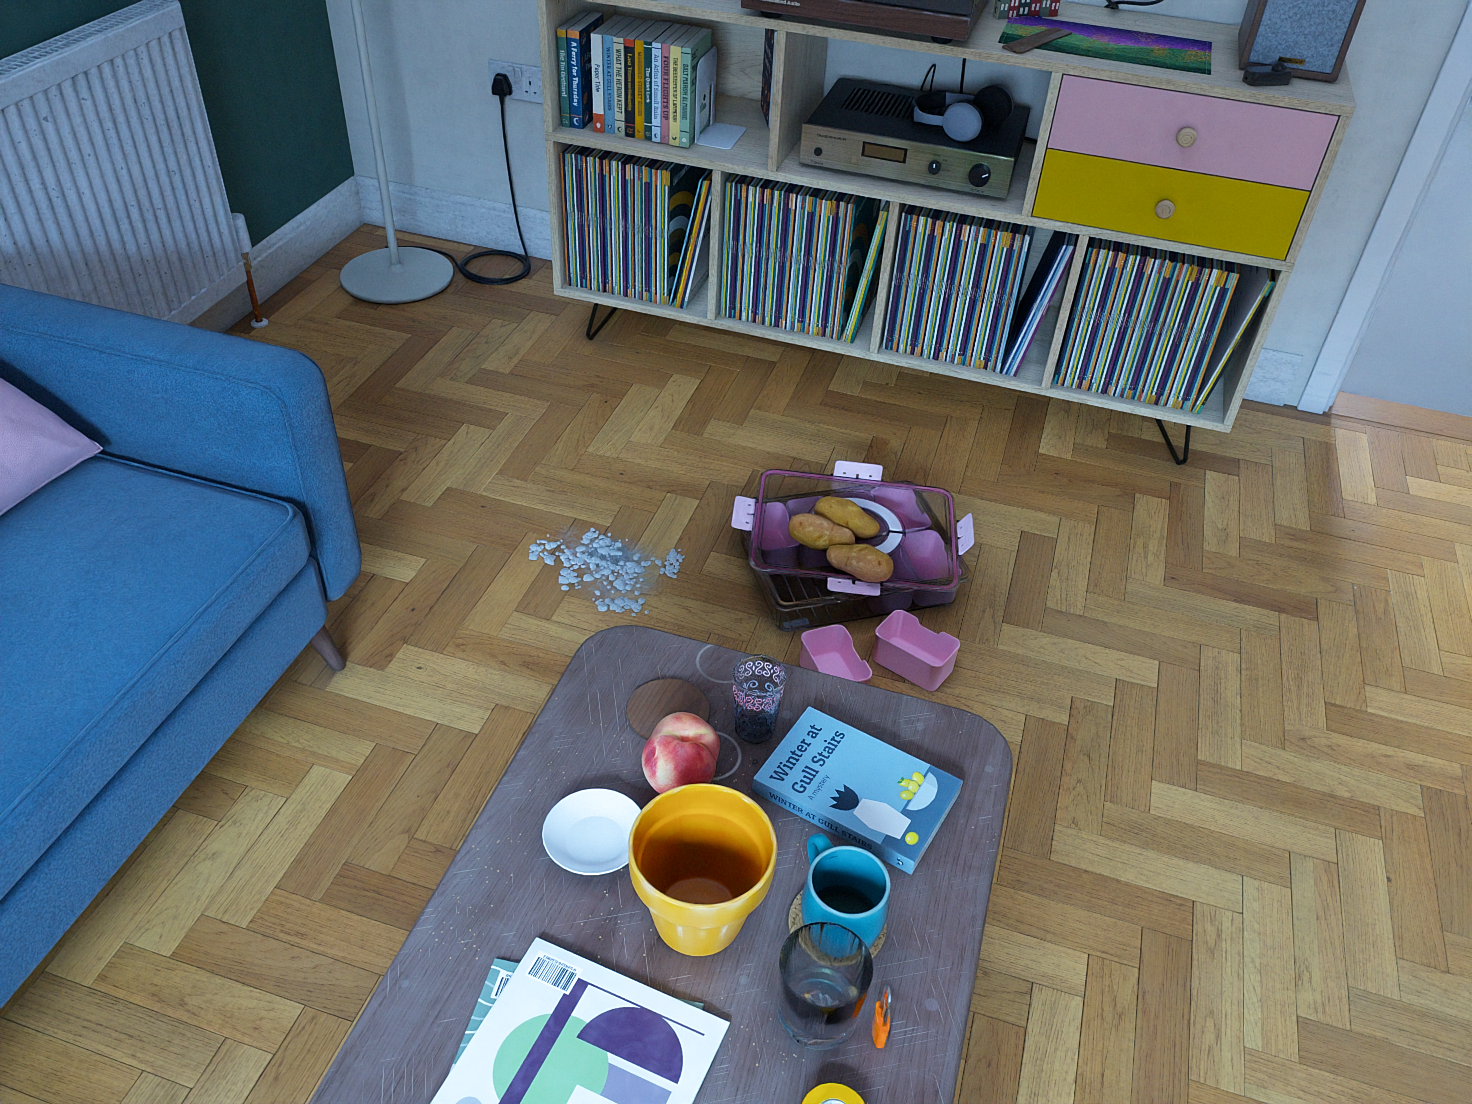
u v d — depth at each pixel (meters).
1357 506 2.494
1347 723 2.030
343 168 3.120
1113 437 2.643
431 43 2.874
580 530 2.317
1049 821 1.846
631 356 2.801
